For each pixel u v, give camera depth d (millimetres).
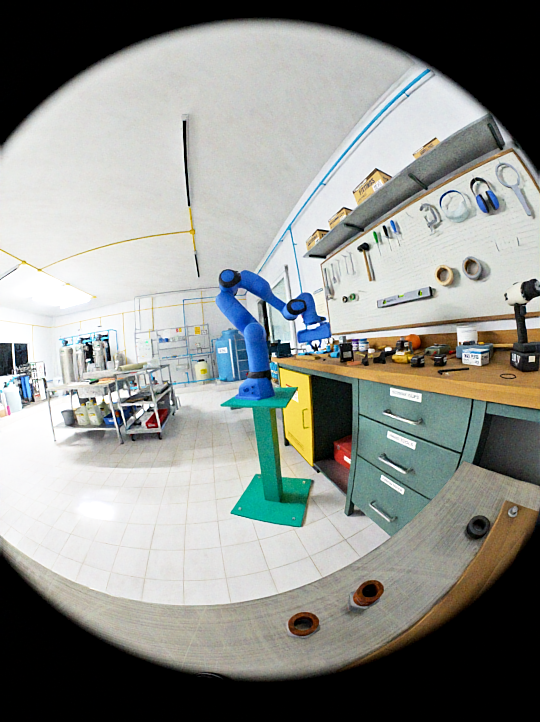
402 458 486
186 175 1293
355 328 1506
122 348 4953
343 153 986
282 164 1372
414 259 840
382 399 599
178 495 1070
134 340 4715
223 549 635
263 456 997
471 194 325
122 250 2389
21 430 1383
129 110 390
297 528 758
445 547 60
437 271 675
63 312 4061
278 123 848
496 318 416
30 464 800
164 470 1379
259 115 758
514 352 204
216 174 1432
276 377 2087
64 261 1911
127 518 738
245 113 728
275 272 3215
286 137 1010
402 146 542
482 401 239
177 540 661
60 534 338
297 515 849
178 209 1878
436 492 318
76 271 2377
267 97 572
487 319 468
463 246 506
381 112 441
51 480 773
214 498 1064
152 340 4860
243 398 979
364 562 96
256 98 580
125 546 511
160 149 921
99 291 3647
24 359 2700
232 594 358
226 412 2943
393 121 451
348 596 61
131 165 970
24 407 2089
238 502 1012
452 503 110
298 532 726
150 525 734
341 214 1143
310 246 1649
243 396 1004
